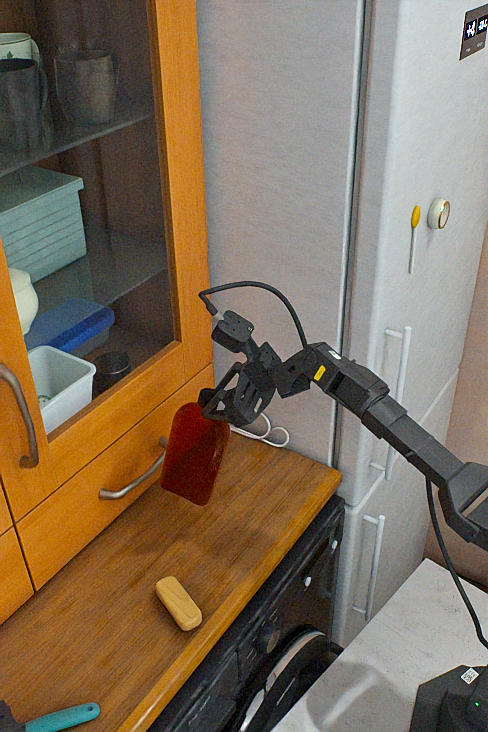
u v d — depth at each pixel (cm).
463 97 116.3
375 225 105.1
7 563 103.8
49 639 105.1
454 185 126.9
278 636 120.6
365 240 107.4
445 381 169.5
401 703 108.0
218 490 130.3
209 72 108.1
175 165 108.1
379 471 144.0
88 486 114.8
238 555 117.8
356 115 99.2
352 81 96.1
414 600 123.7
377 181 101.4
